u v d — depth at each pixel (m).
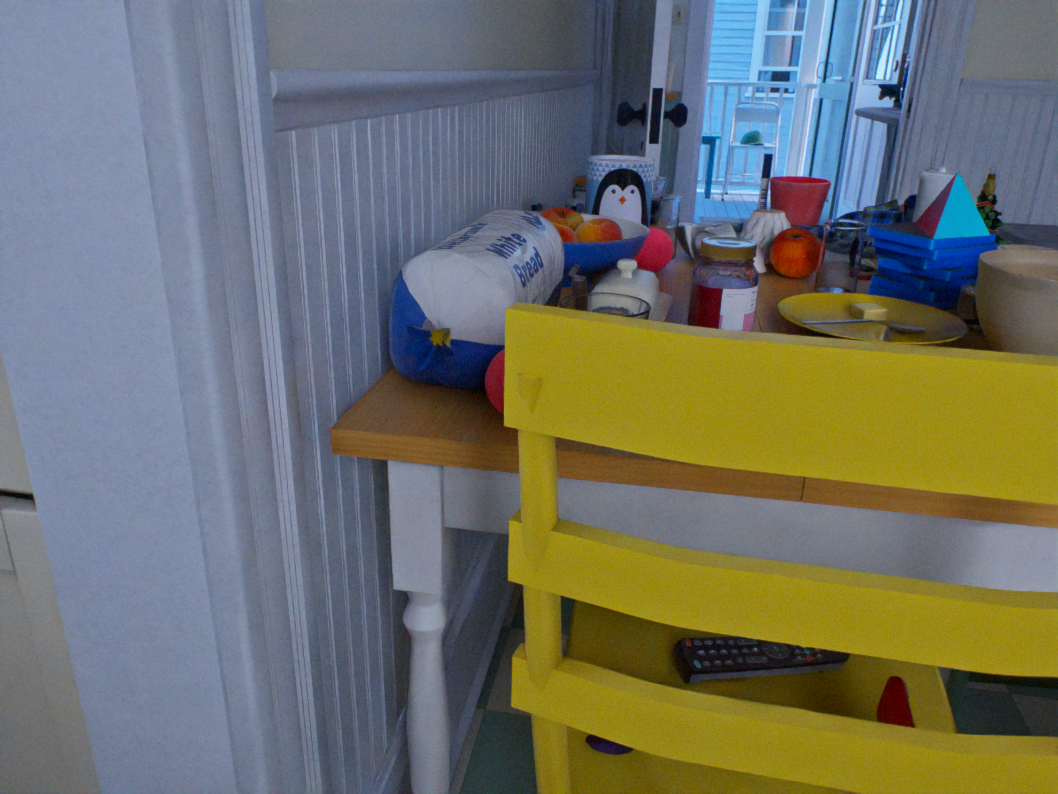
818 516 0.671
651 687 0.551
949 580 0.671
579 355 0.439
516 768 1.295
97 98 0.448
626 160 1.258
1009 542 0.650
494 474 0.712
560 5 1.897
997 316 0.803
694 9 5.068
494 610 1.603
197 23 0.460
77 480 0.547
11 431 0.581
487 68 1.238
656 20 1.786
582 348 0.437
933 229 1.017
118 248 0.479
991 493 0.405
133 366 0.507
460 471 0.717
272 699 0.628
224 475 0.532
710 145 6.948
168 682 0.600
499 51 1.308
